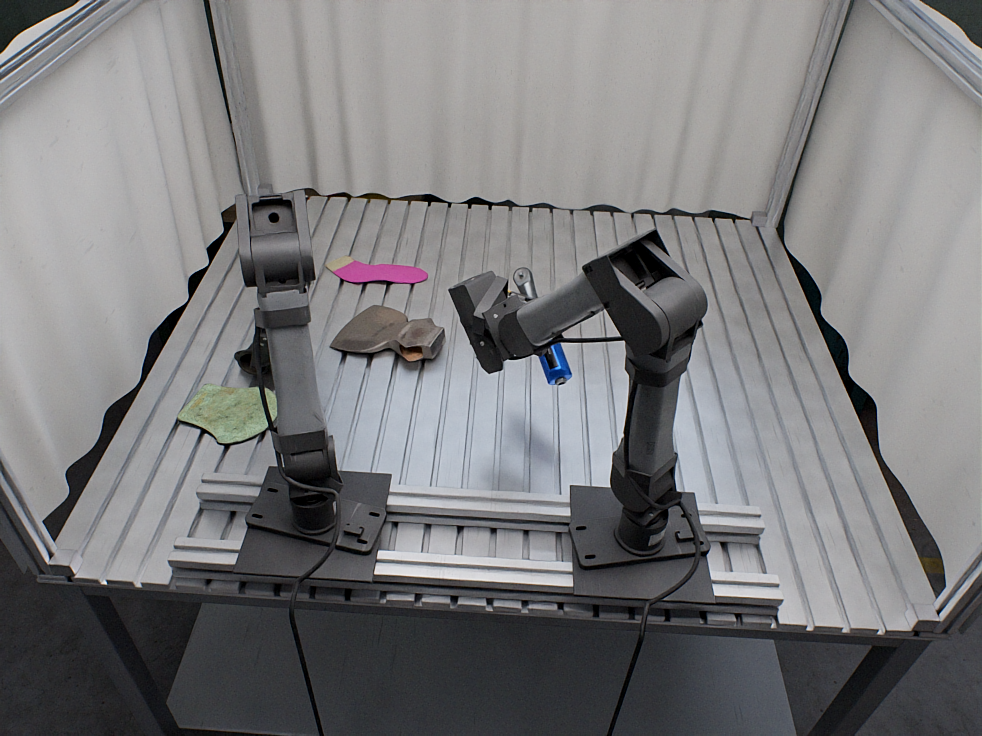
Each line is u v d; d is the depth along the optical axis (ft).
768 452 4.194
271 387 4.450
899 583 3.621
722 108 5.527
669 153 5.769
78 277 3.849
